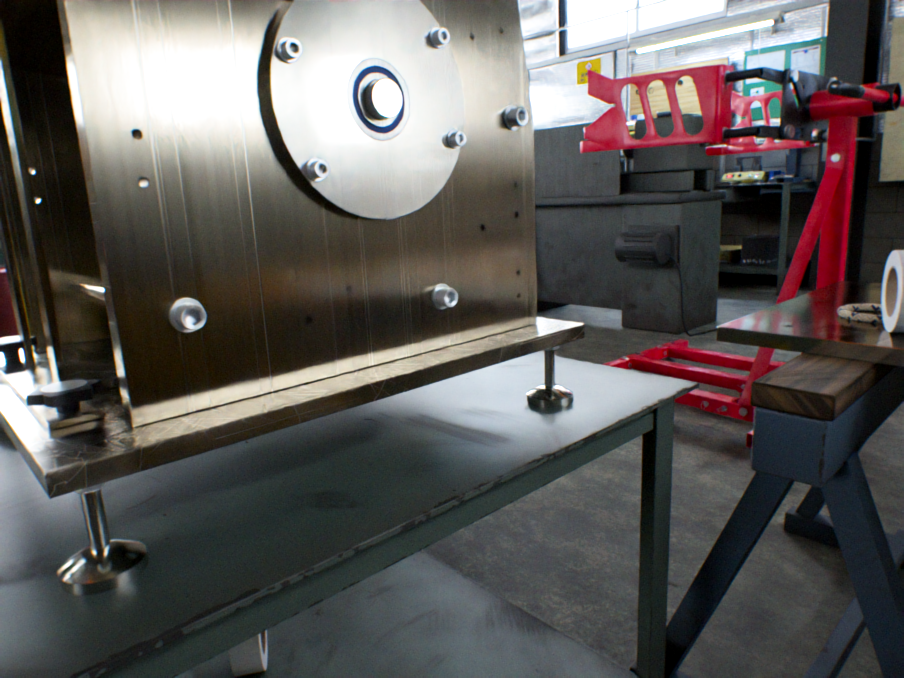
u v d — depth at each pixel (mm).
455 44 588
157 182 428
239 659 875
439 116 571
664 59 5943
